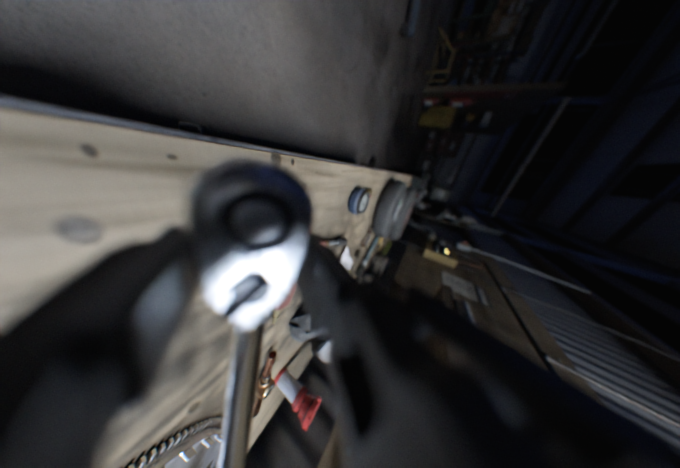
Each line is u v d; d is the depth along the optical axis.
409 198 0.825
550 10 4.279
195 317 0.141
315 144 1.271
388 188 0.522
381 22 1.444
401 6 1.632
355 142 1.801
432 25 2.607
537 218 5.601
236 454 0.064
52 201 0.069
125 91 0.491
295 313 0.307
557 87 2.686
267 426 0.453
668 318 1.359
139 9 0.464
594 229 4.013
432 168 6.184
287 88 0.919
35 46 0.373
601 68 4.165
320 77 1.087
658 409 0.686
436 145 6.531
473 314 0.844
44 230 0.070
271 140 0.946
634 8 3.719
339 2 1.011
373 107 1.874
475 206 6.397
